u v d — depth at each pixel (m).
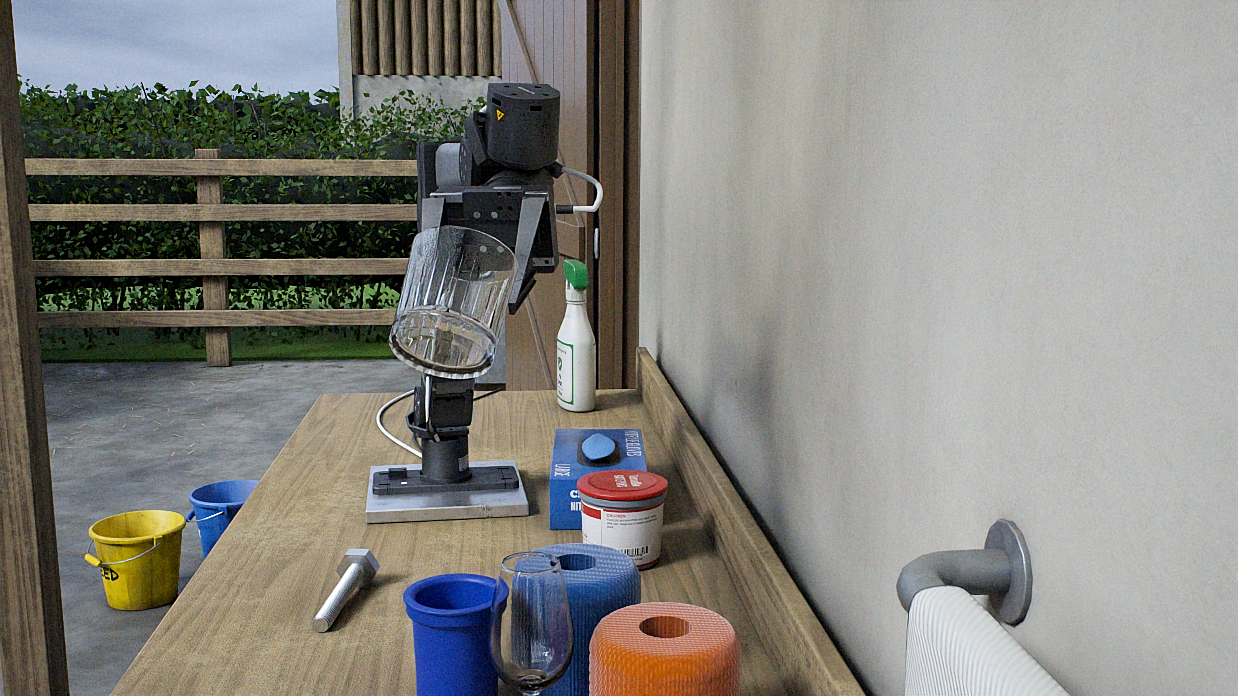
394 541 1.391
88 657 3.074
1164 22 0.494
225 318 6.722
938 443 0.760
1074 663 0.579
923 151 0.782
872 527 0.901
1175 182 0.487
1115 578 0.539
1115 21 0.534
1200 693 0.473
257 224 7.332
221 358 6.798
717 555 1.352
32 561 2.227
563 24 3.676
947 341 0.743
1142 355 0.514
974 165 0.697
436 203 0.968
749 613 1.173
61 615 2.332
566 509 1.429
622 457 1.515
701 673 0.839
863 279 0.917
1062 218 0.587
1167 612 0.497
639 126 2.461
